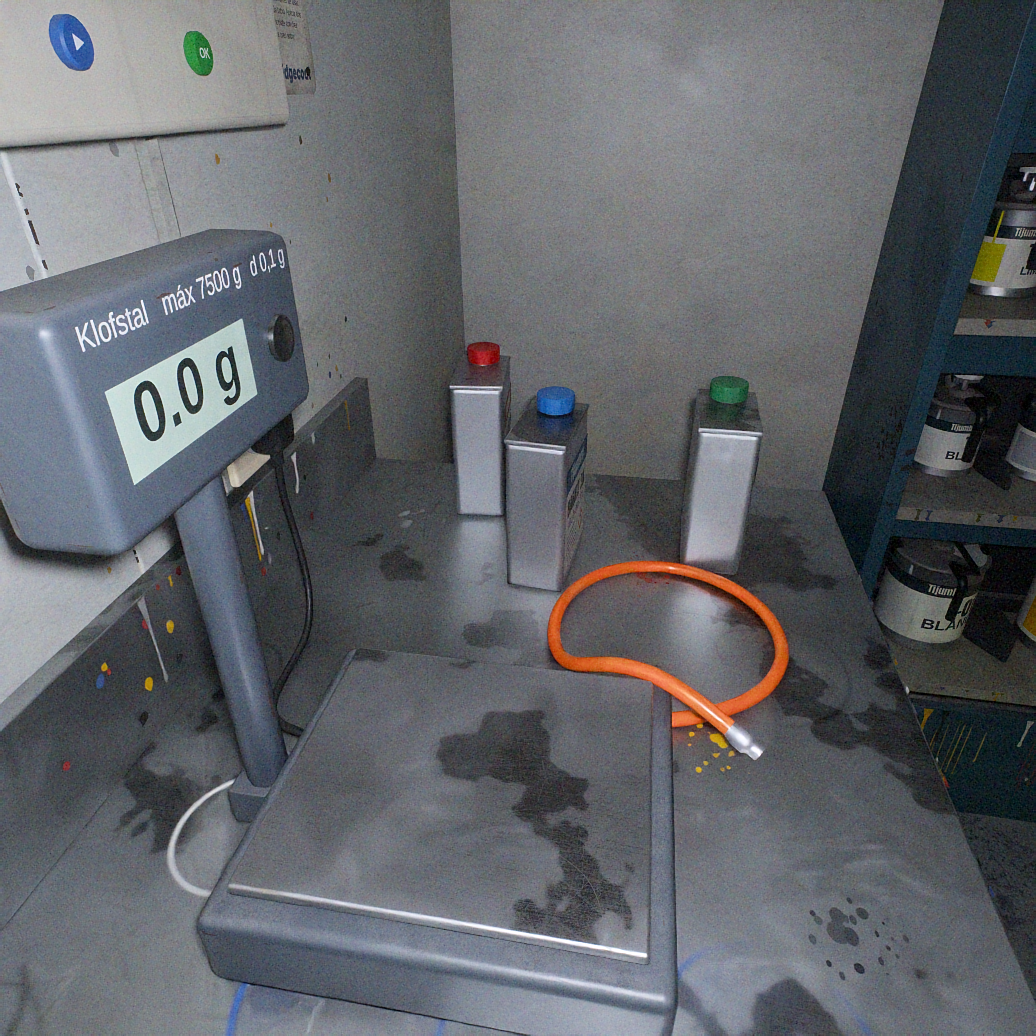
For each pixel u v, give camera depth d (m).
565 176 1.399
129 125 0.436
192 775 0.564
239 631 0.428
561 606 0.724
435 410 1.411
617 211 1.414
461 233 1.485
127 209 0.544
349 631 0.711
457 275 1.492
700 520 0.759
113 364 0.282
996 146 0.968
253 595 0.732
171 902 0.477
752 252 1.410
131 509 0.298
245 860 0.412
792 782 0.555
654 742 0.499
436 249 1.330
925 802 0.541
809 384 1.519
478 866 0.407
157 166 0.544
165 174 0.550
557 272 1.491
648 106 1.319
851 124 1.283
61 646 0.515
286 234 0.780
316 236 0.850
